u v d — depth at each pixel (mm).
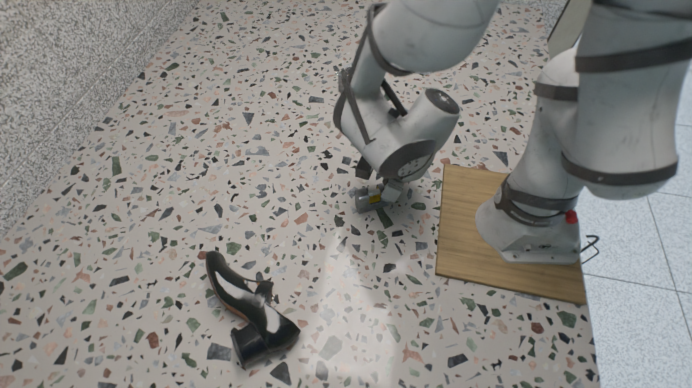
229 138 951
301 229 795
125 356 655
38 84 941
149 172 891
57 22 963
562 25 1752
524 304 696
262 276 736
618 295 1409
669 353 1289
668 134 399
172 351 658
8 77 867
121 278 738
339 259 754
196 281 732
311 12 1286
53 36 959
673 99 384
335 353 652
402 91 1044
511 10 1273
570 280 706
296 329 635
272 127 971
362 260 752
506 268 722
